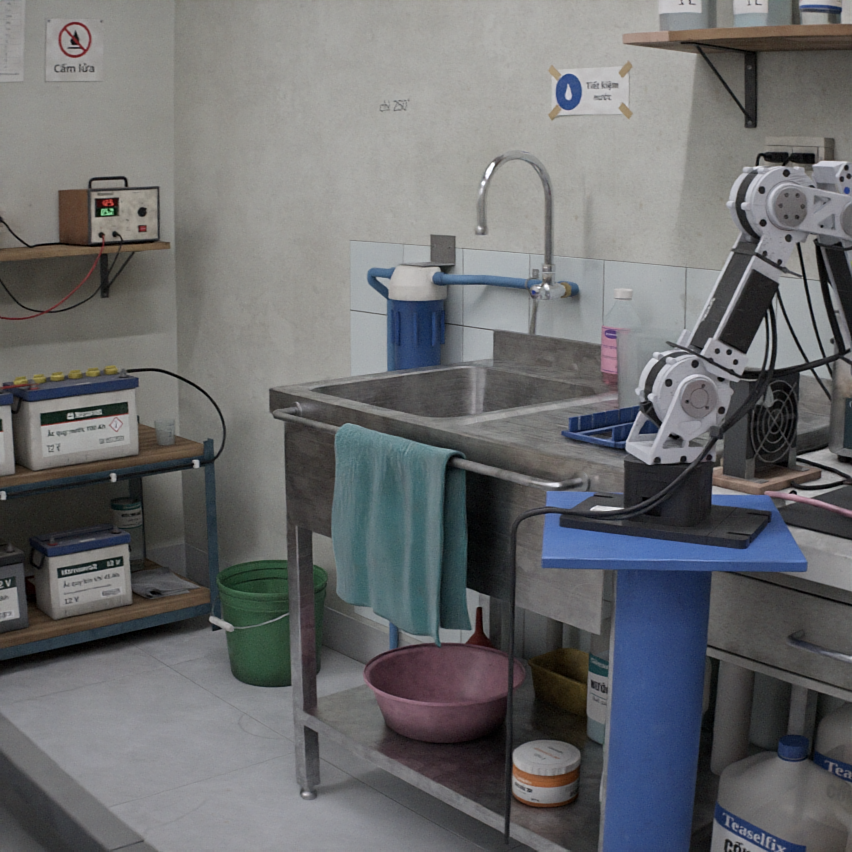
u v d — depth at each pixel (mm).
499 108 2603
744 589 1558
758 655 1551
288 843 2310
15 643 3042
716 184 2215
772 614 1528
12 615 3081
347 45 2958
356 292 3041
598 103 2396
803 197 1336
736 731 2122
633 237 2378
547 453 1817
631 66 2321
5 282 3356
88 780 2527
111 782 2525
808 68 2031
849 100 1980
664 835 1437
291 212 3210
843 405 1809
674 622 1385
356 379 2427
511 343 2640
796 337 2039
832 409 1828
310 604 2414
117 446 3193
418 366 2737
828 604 1463
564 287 2450
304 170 3147
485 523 1943
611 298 2437
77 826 609
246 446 3505
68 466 3113
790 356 2142
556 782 2041
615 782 1452
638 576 1389
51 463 3078
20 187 3340
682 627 1388
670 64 2253
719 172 2206
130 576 3304
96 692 2984
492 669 2478
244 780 2563
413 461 1940
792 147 2046
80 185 3457
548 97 2494
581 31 2404
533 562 1873
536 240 2572
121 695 2974
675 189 2287
